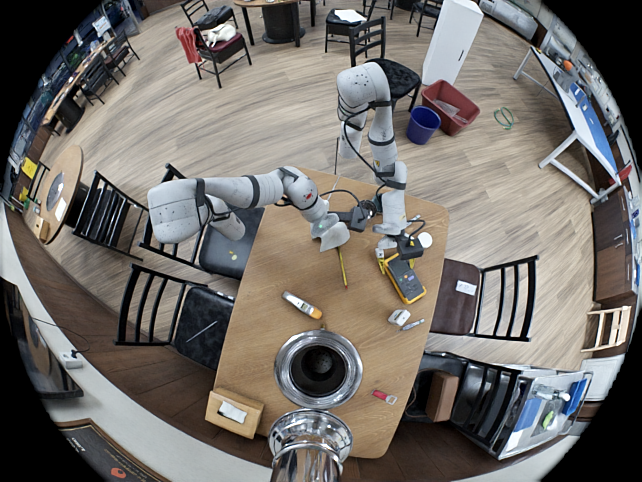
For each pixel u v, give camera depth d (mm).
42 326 604
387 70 1710
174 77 2380
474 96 2245
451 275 1318
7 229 886
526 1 1788
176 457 504
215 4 3016
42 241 1114
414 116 1959
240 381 948
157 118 2203
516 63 2574
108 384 689
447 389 1008
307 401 924
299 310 1025
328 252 1082
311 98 2183
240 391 936
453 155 2029
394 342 987
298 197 621
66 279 1574
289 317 1018
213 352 1227
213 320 1271
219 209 813
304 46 2422
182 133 2124
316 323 1011
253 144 2059
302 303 983
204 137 2097
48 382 282
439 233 1098
